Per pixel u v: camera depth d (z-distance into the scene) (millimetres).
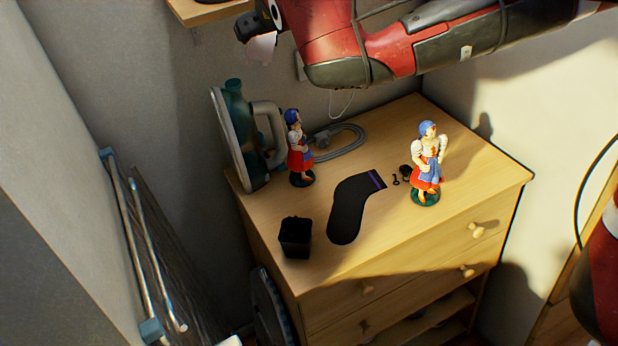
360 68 514
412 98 1243
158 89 923
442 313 1337
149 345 614
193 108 987
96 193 700
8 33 572
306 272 851
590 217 912
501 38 500
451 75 1131
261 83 1032
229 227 1262
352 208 956
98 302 461
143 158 1001
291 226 836
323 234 915
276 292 1082
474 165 1019
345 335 1035
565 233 988
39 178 442
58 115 665
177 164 1054
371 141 1122
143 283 655
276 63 1020
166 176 1059
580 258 589
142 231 879
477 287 1330
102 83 862
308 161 978
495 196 955
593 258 557
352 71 517
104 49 828
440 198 955
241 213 1187
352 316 995
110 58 842
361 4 1035
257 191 1030
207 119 1020
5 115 420
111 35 820
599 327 563
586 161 866
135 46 851
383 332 1312
